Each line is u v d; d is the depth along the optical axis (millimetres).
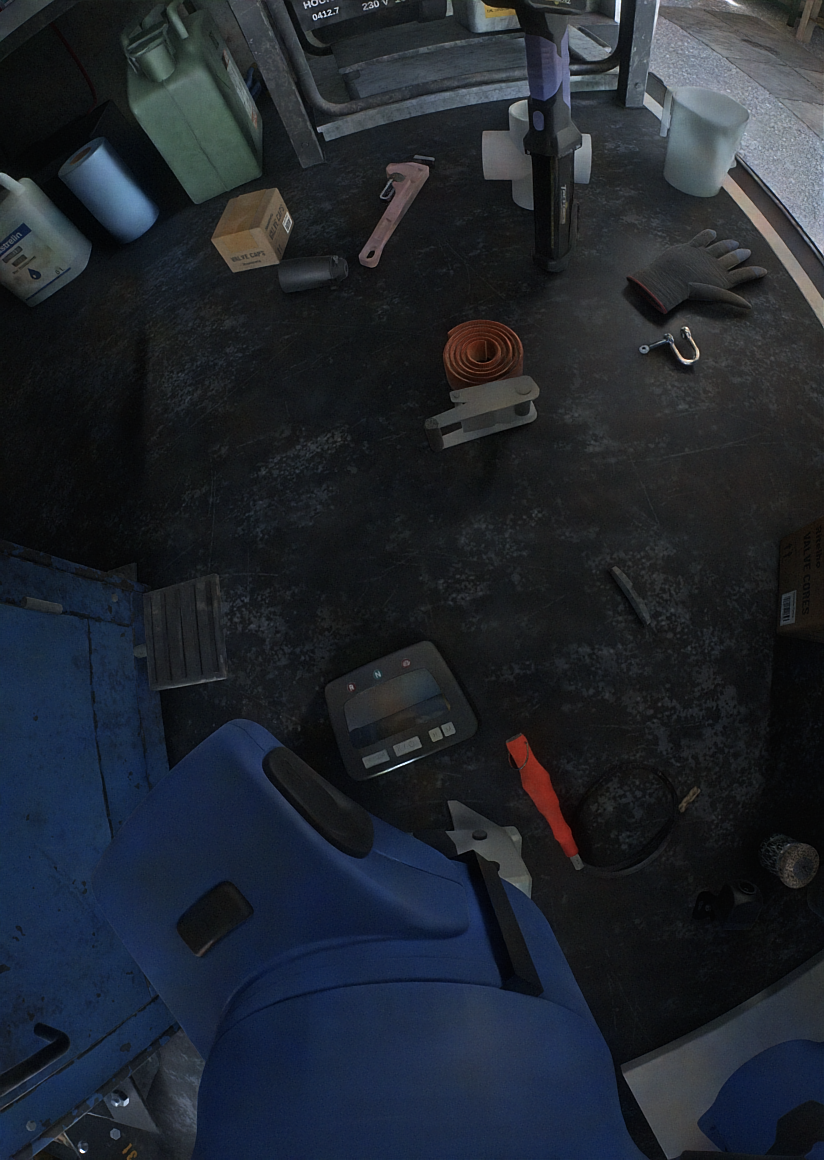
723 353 449
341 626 483
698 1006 330
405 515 490
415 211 576
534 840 406
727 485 425
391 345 534
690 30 1292
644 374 464
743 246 466
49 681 335
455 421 446
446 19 564
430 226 564
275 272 604
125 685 434
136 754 423
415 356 525
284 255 608
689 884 364
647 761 398
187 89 465
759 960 326
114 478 591
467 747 436
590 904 382
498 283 523
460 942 76
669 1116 287
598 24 641
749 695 386
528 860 403
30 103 643
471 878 103
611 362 475
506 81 554
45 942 245
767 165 1059
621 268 494
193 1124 396
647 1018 340
